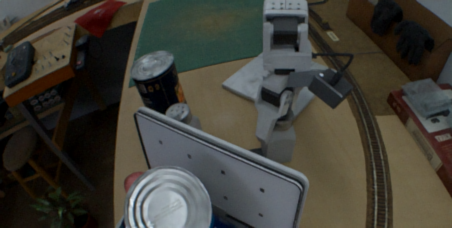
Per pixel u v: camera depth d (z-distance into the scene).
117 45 1.483
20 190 1.293
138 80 0.373
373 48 0.691
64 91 1.167
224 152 0.247
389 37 0.640
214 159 0.264
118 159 0.417
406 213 0.427
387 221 0.408
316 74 0.313
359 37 0.718
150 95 0.403
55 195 1.048
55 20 0.750
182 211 0.227
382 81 0.609
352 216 0.414
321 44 0.661
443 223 0.424
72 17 0.760
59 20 0.756
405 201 0.439
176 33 0.654
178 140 0.268
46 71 0.650
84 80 1.512
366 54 0.668
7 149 0.875
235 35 0.665
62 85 1.142
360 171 0.462
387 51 0.668
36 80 0.638
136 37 0.645
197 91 0.529
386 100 0.571
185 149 0.273
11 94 0.591
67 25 0.718
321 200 0.424
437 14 0.548
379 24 0.630
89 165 1.519
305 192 0.252
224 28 0.679
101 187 1.448
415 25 0.528
